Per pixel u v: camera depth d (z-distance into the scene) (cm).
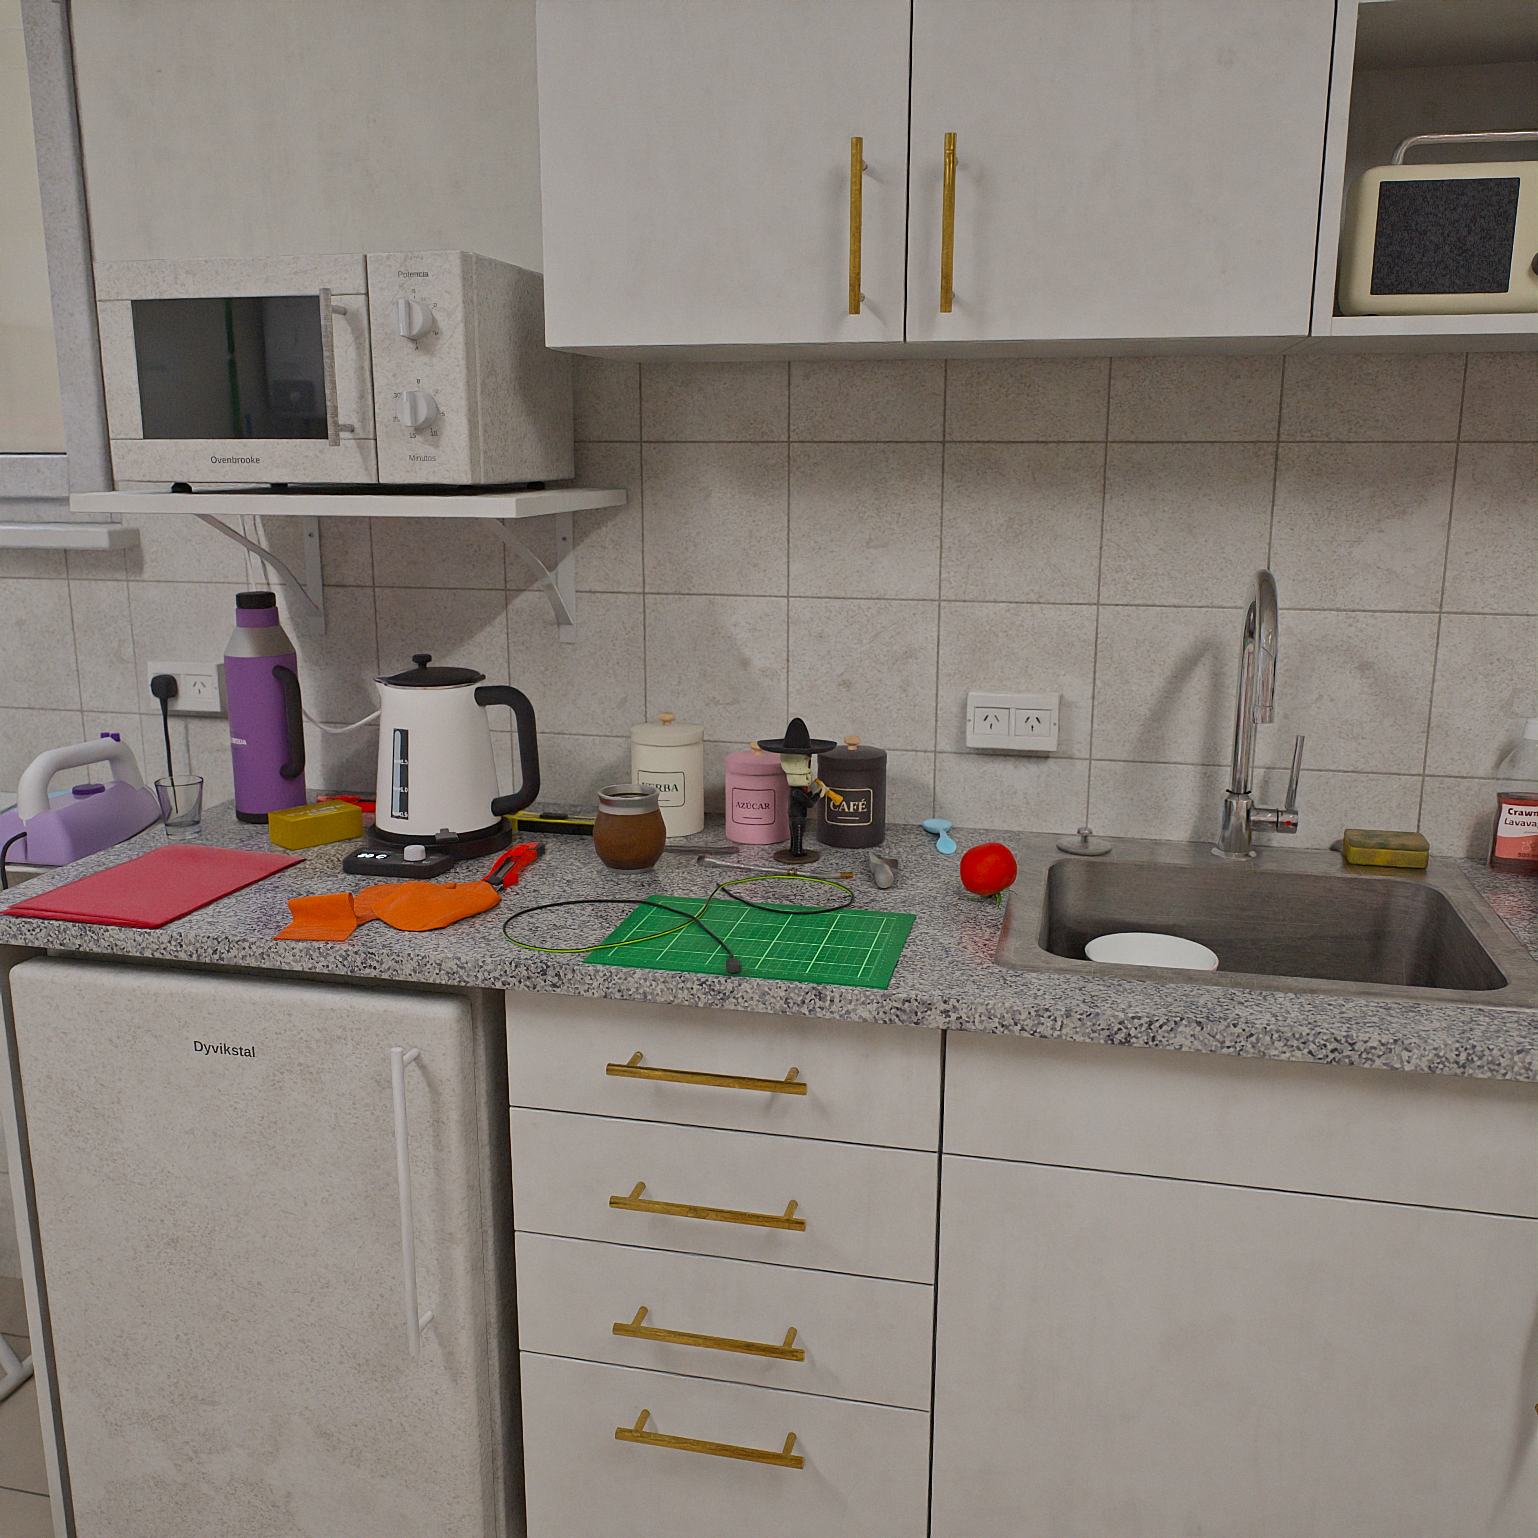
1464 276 144.9
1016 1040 135.4
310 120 191.3
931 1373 145.4
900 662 188.7
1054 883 175.1
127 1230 160.3
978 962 141.3
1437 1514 135.9
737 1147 144.6
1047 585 182.3
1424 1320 132.2
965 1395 144.7
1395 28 143.2
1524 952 143.0
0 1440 206.6
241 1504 165.1
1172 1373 139.0
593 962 140.7
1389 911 169.1
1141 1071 133.3
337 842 183.8
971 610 185.2
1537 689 171.8
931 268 147.7
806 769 172.6
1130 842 183.0
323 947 146.0
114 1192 159.6
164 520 209.0
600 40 150.4
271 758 190.7
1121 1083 134.0
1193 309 142.8
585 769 202.2
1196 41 137.7
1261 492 174.2
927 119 144.7
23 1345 228.4
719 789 198.3
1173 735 182.7
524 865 172.9
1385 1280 132.2
